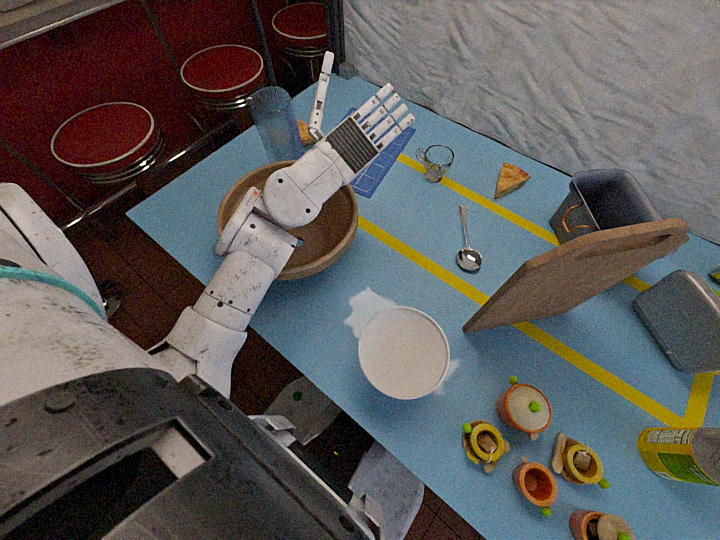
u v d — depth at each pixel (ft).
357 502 1.464
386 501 2.773
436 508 3.742
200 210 2.566
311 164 1.430
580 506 1.630
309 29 4.861
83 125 3.794
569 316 2.125
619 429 1.799
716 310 1.600
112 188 5.633
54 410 0.266
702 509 1.625
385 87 1.675
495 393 1.892
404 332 1.799
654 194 2.435
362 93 3.313
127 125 3.793
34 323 0.347
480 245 2.399
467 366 1.968
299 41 4.844
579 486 1.671
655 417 1.829
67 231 4.882
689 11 1.716
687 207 2.363
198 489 0.271
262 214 1.513
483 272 2.287
